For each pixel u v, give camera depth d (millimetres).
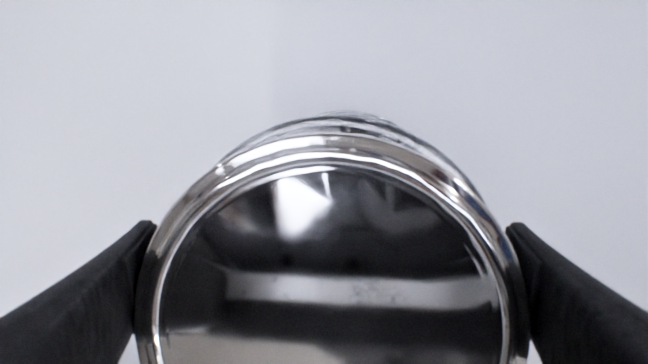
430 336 112
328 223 110
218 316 115
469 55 260
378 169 108
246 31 266
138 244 122
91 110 277
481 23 257
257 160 110
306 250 111
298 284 113
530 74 259
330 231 111
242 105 271
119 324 113
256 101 270
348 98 267
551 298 107
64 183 283
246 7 264
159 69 271
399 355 113
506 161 266
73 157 281
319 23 263
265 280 113
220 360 116
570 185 266
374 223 110
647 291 271
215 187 110
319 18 262
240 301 114
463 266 110
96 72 274
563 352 102
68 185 283
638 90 257
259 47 266
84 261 289
